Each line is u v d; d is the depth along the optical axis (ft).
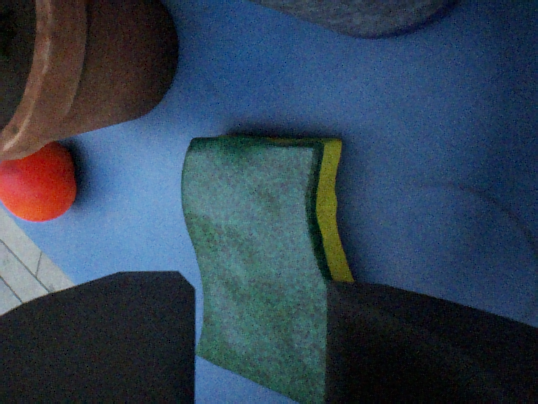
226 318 0.637
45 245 1.109
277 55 0.693
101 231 0.964
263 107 0.706
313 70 0.650
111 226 0.942
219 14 0.774
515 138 0.468
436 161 0.527
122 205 0.922
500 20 0.484
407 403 0.179
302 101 0.660
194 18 0.813
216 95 0.771
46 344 0.167
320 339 0.537
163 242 0.838
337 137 0.620
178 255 0.811
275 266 0.586
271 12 0.703
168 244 0.830
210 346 0.653
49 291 5.045
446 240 0.513
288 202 0.581
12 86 0.681
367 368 0.210
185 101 0.819
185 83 0.821
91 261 0.982
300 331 0.557
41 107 0.584
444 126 0.523
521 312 0.448
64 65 0.581
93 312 0.204
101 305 0.217
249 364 0.604
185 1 0.830
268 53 0.704
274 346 0.582
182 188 0.708
